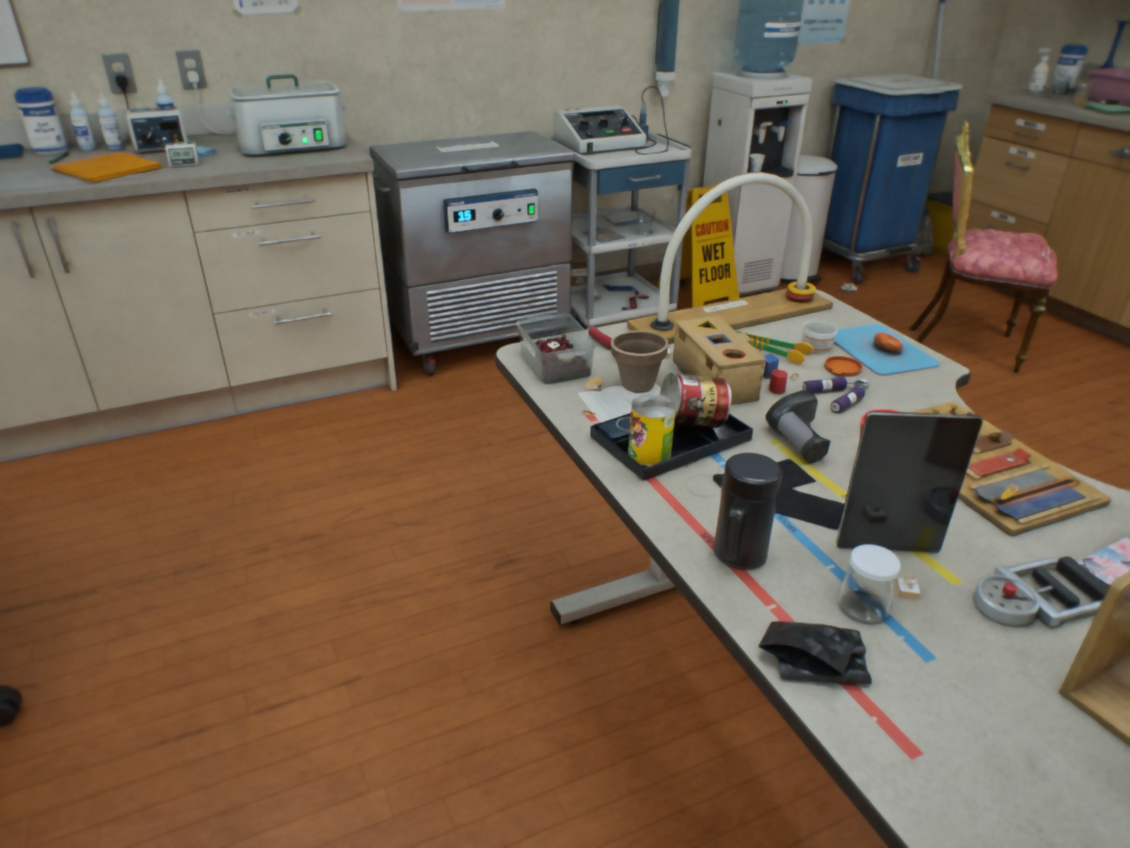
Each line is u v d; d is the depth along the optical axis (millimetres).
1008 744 934
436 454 2776
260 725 1834
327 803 1672
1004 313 3810
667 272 1789
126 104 2830
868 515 1190
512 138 3203
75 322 2559
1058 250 3643
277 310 2808
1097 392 3164
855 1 3839
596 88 3514
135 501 2544
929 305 3560
